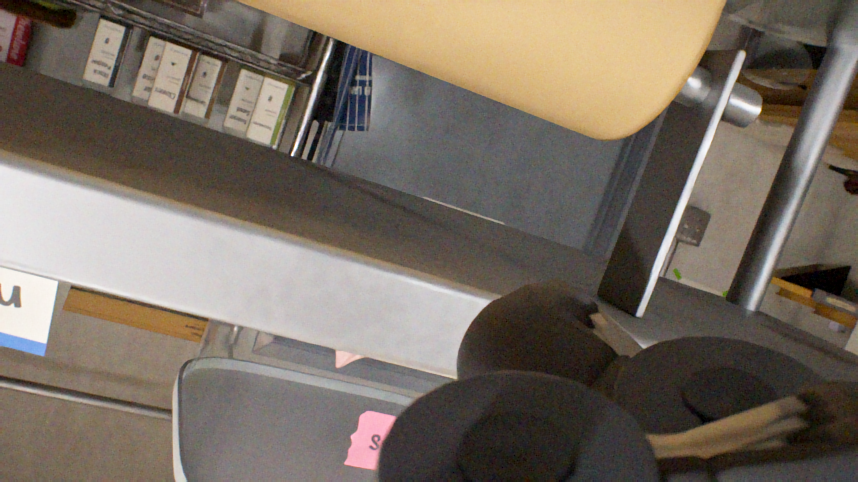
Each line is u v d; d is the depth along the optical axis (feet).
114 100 1.400
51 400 7.203
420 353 0.760
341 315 0.729
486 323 0.256
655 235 0.979
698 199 8.676
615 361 0.226
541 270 1.116
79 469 7.414
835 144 7.463
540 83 0.835
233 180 0.917
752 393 0.205
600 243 8.582
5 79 1.126
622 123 0.883
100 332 7.192
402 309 0.745
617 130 0.899
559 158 8.476
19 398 7.119
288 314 0.715
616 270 1.038
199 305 0.690
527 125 8.288
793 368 0.216
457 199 8.251
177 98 5.410
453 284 0.760
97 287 0.665
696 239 8.613
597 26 0.784
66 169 0.644
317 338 0.728
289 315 0.715
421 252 0.876
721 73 0.949
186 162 0.928
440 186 8.167
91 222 0.650
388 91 7.795
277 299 0.709
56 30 6.550
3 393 7.071
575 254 1.622
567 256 1.504
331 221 0.868
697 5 0.796
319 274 0.715
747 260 1.837
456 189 8.224
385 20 0.775
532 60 0.807
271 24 7.018
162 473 7.650
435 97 7.943
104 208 0.650
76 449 7.365
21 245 0.639
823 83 1.777
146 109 1.447
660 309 1.162
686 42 0.808
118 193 0.652
